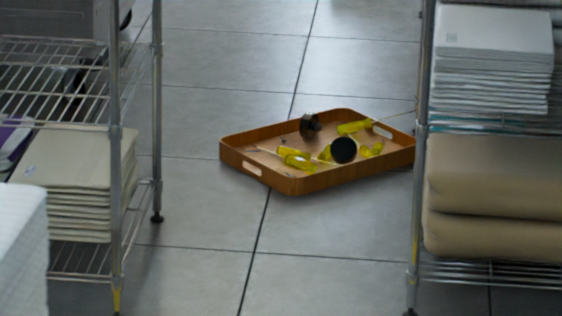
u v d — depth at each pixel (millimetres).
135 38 5815
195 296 4000
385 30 5982
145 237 4302
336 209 4502
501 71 3787
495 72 3786
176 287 4041
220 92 5330
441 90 3817
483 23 3936
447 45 3777
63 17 4961
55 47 5004
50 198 3967
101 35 5104
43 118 5071
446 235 3909
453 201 3885
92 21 4961
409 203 4553
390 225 4415
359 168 4693
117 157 3701
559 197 3854
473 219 3924
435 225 3921
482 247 3911
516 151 4040
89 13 4952
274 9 6180
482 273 4163
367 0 6321
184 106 5202
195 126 5046
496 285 3878
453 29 3885
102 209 3961
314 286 4068
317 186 4611
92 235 3976
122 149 4133
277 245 4280
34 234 2016
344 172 4660
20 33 4997
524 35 3858
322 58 5672
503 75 3798
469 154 4012
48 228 3988
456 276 3878
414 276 3873
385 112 5205
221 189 4605
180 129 5019
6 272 1906
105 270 4116
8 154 4064
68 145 4136
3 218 1973
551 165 3963
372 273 4145
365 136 4978
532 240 3897
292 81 5447
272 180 4619
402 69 5591
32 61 5028
